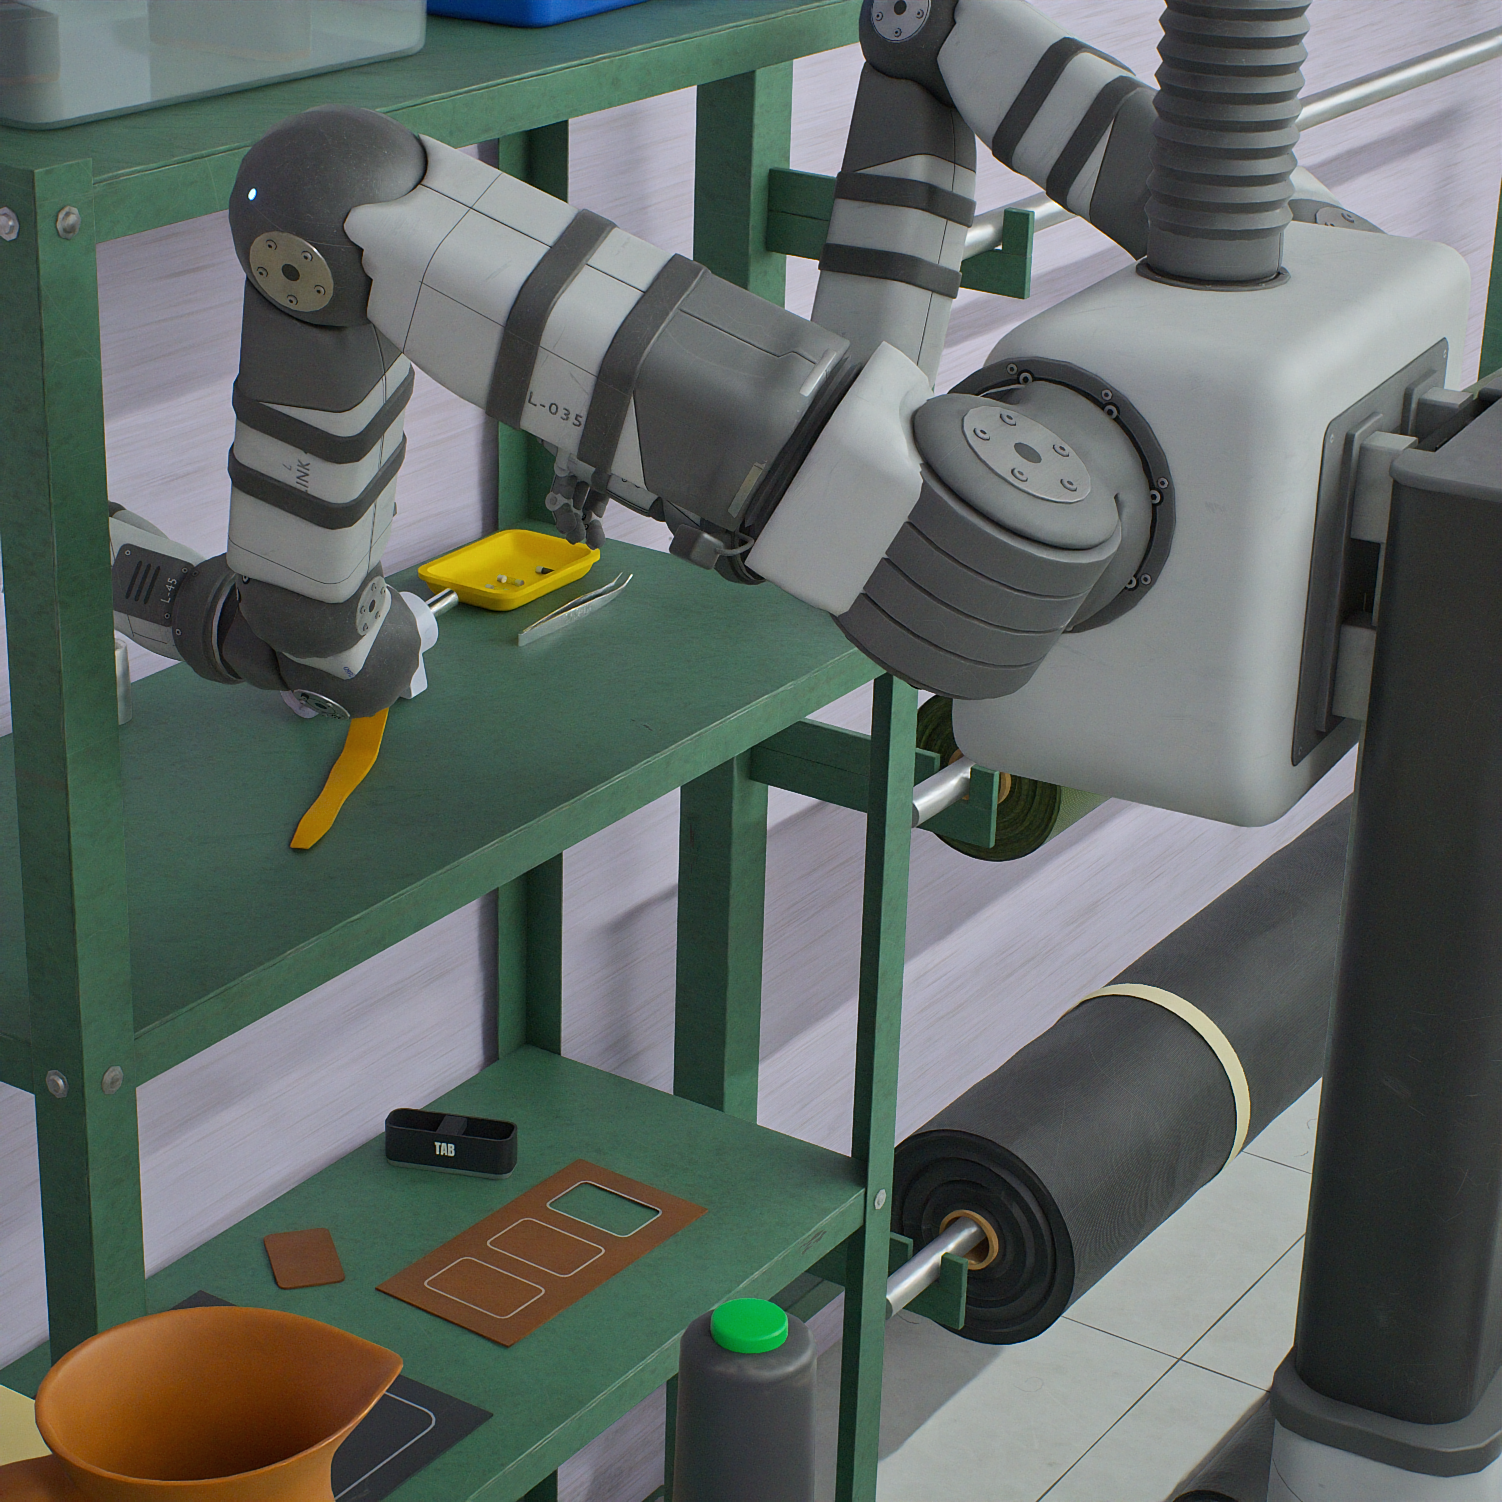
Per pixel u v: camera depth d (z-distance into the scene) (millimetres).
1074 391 1388
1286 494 1377
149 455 2026
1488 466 1396
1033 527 1297
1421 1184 1491
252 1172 2290
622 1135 2387
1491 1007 1451
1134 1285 3242
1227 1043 2794
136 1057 1614
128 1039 1602
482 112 1667
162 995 1647
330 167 1331
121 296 1972
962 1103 2646
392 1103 2414
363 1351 1091
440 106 1638
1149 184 1473
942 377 2857
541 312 1318
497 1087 2449
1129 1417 3030
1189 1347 3142
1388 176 3603
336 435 1419
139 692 2021
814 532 1322
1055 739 1461
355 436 1421
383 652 1579
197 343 2039
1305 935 2958
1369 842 1452
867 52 1837
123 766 1914
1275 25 1423
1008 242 2230
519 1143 2372
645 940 2661
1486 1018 1453
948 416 1325
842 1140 3043
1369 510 1438
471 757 1942
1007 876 3208
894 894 2253
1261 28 1421
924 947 3091
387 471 1474
